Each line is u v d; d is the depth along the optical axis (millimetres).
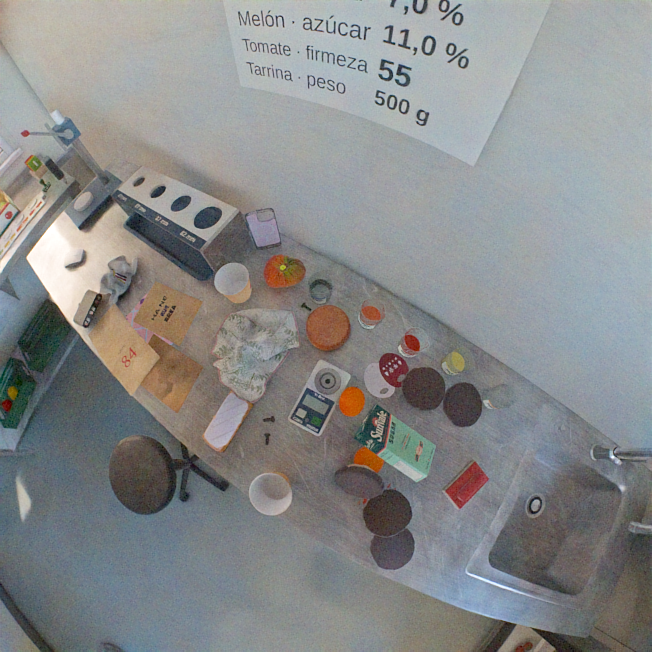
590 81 143
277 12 240
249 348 655
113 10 282
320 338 643
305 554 1242
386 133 352
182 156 709
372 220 540
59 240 823
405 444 552
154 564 1171
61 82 602
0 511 1126
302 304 710
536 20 128
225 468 591
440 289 597
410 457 533
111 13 290
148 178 711
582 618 391
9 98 663
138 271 763
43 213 899
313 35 257
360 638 1049
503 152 274
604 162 195
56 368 1360
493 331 597
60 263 785
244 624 1072
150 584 1119
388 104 305
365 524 515
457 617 1068
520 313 490
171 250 781
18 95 698
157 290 739
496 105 228
